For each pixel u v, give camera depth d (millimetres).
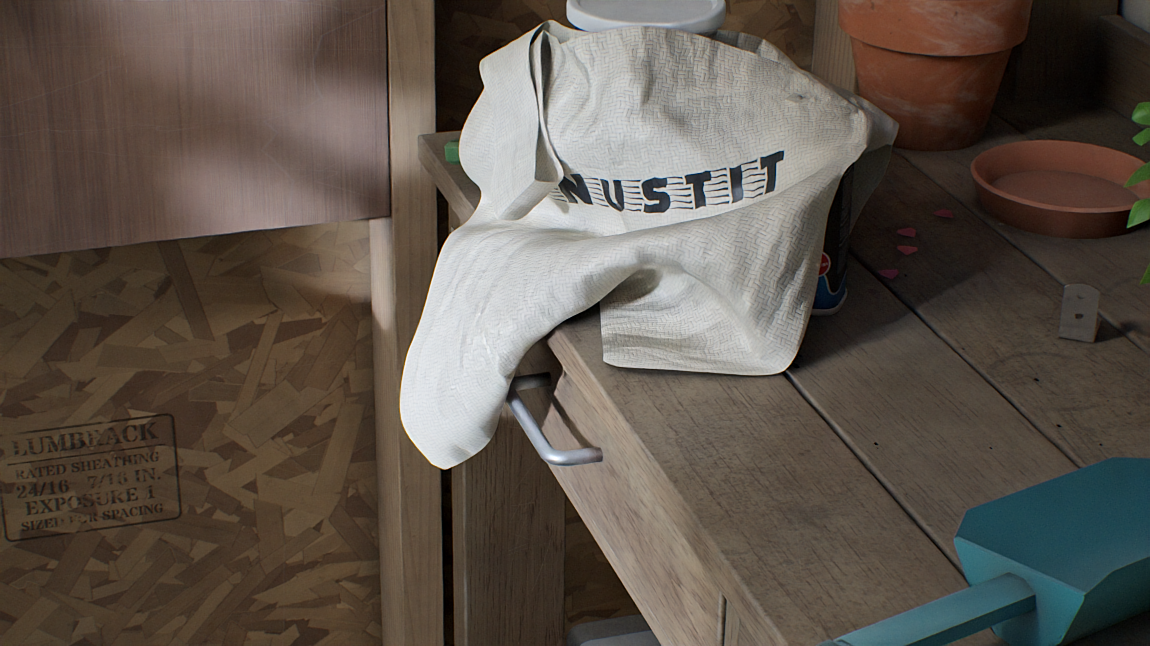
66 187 1639
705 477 1193
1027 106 1753
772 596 1084
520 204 1399
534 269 1353
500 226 1478
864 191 1442
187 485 1880
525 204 1401
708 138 1352
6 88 1592
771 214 1278
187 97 1638
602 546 1399
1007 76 1765
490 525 1780
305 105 1670
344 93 1676
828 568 1108
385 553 1938
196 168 1664
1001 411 1268
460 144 1489
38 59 1590
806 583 1095
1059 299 1412
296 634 1979
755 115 1351
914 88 1623
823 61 1865
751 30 1859
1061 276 1446
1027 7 1615
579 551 2036
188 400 1845
